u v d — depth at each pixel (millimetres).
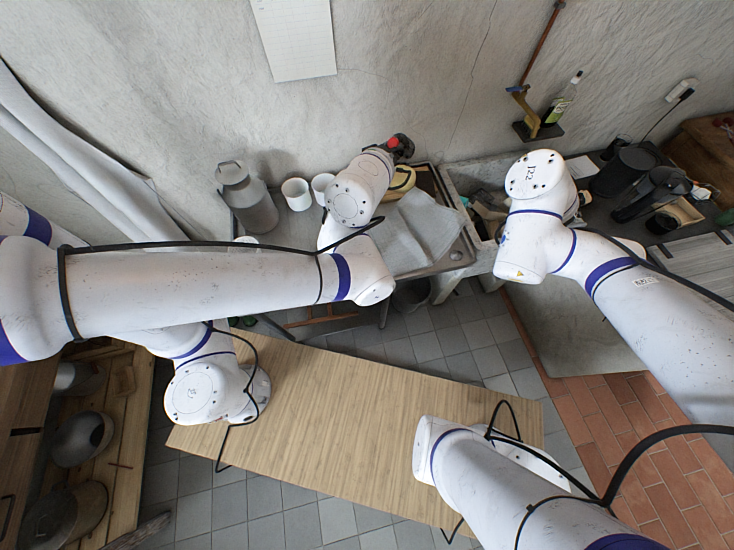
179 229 1216
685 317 307
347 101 915
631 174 1172
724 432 217
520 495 291
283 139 988
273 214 1068
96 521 1179
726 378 250
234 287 332
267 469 807
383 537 1343
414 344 1757
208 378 652
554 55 935
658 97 1227
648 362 326
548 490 283
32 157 845
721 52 1084
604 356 1245
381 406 879
